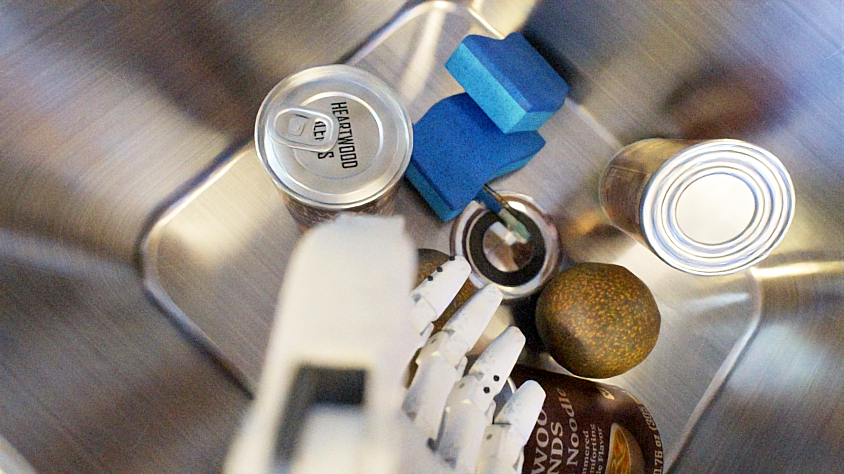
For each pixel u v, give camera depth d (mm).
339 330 56
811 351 295
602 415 230
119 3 177
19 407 129
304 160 206
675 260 241
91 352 180
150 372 204
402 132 216
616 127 356
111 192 245
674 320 339
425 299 165
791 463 252
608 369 249
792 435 263
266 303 295
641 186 243
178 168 277
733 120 288
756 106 272
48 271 203
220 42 232
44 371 150
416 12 364
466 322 173
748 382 315
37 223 204
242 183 310
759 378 310
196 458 177
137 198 267
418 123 300
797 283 329
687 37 271
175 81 227
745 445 281
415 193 329
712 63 272
